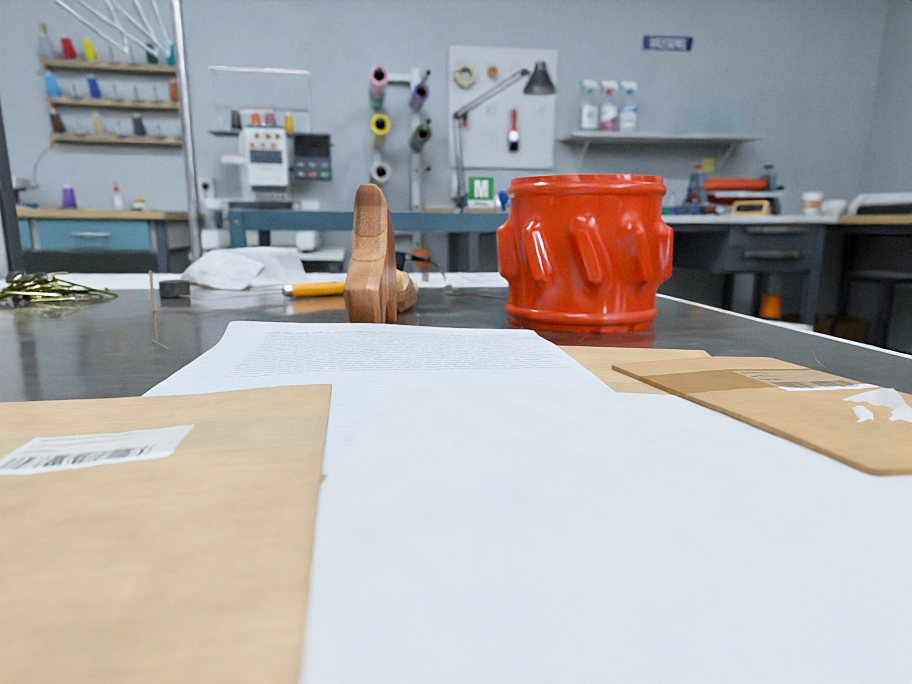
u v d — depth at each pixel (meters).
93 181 3.261
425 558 0.205
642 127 3.615
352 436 0.319
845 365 0.506
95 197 3.276
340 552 0.208
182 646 0.165
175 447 0.293
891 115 3.658
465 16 3.365
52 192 3.244
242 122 3.306
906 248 3.567
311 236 2.867
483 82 3.420
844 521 0.233
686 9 3.525
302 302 0.866
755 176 3.769
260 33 3.240
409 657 0.164
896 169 3.626
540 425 0.336
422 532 0.221
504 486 0.259
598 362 0.491
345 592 0.189
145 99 3.204
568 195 0.622
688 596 0.187
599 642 0.168
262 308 0.805
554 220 0.633
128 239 2.683
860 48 3.711
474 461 0.285
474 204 1.440
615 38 3.499
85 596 0.185
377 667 0.160
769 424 0.330
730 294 3.789
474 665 0.161
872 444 0.311
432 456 0.291
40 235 2.633
